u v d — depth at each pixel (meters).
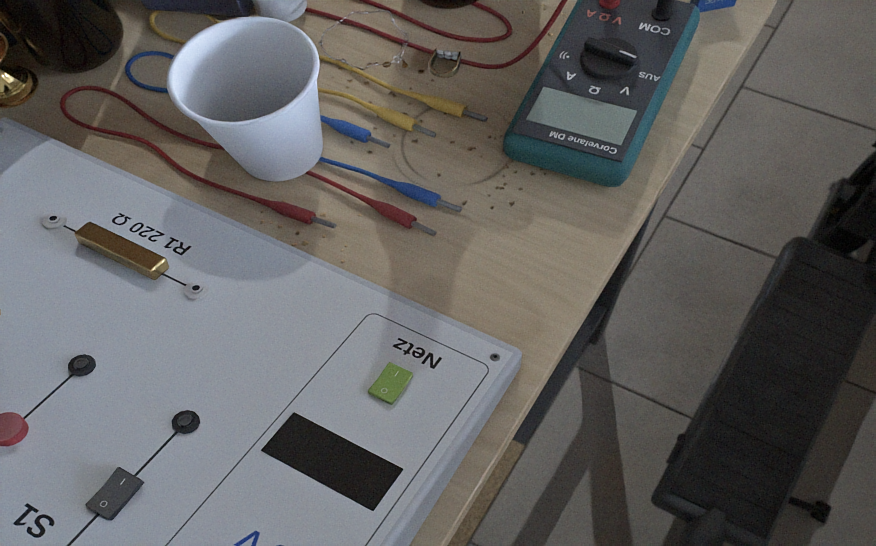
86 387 0.425
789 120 1.459
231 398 0.424
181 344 0.444
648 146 0.537
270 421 0.416
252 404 0.422
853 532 1.150
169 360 0.437
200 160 0.565
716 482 1.060
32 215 0.501
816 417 1.093
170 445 0.405
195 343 0.445
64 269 0.475
